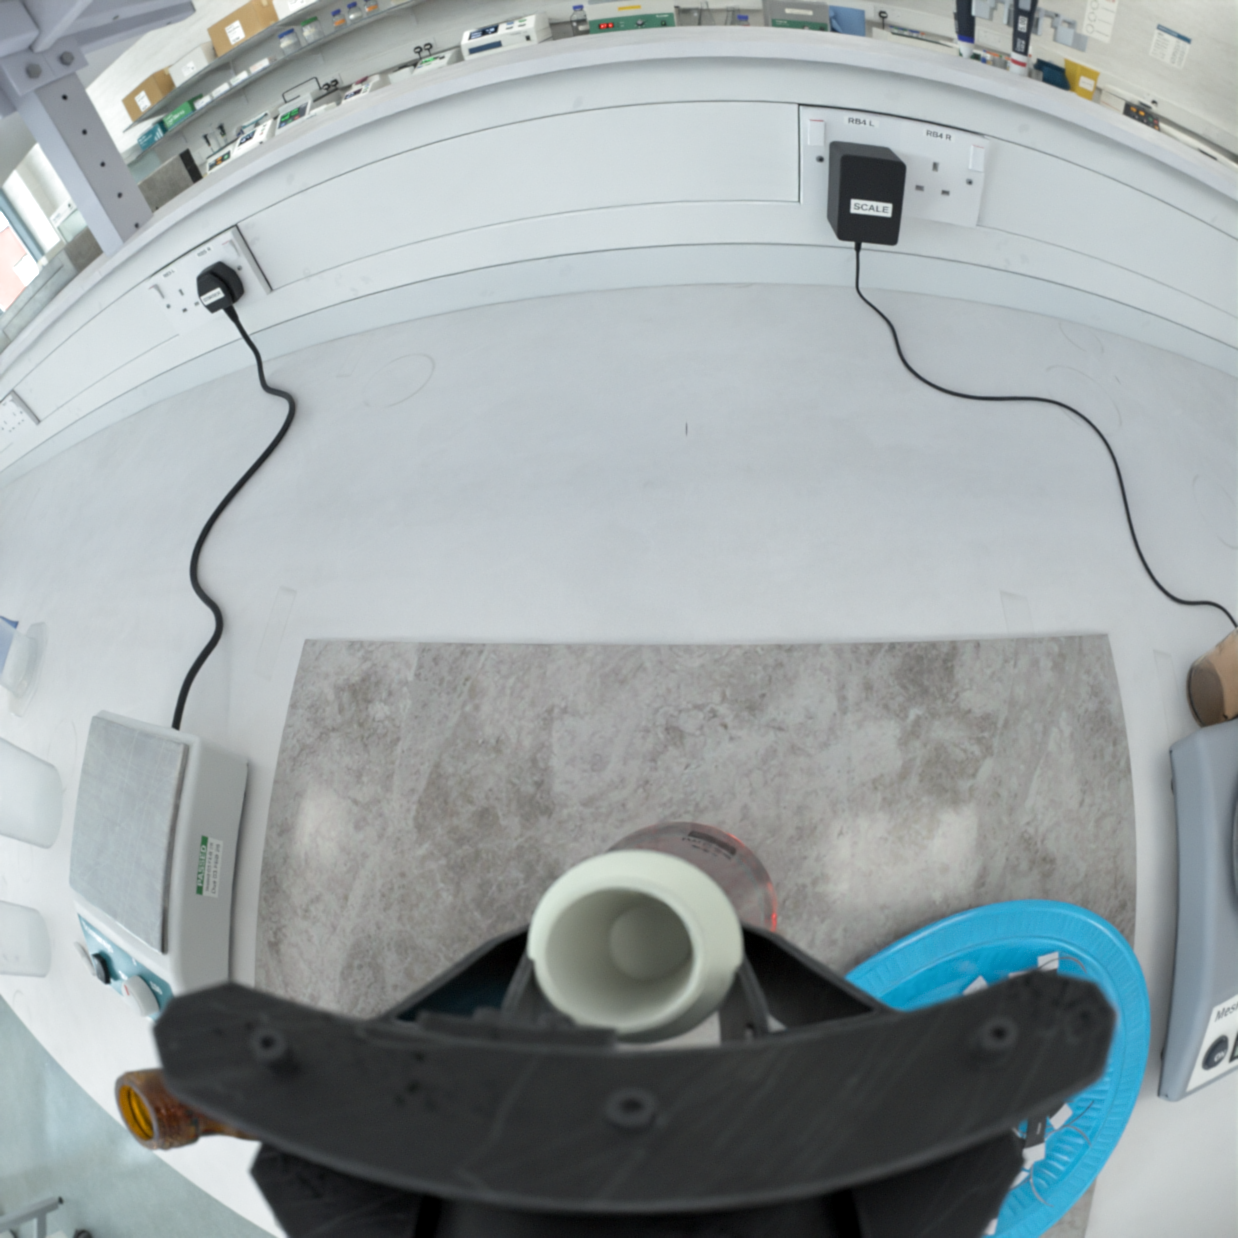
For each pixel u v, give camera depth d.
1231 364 0.325
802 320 0.398
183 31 1.238
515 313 0.448
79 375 0.459
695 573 0.308
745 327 0.400
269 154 0.270
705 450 0.346
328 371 0.459
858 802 0.238
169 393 0.524
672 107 0.292
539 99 0.287
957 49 1.300
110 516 0.443
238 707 0.308
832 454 0.333
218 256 0.363
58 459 0.579
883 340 0.379
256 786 0.281
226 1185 0.141
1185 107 1.123
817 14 1.375
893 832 0.229
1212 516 0.269
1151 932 0.167
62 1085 0.680
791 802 0.244
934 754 0.242
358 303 0.451
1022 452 0.317
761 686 0.271
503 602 0.315
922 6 1.392
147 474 0.458
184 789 0.225
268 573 0.354
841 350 0.377
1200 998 0.112
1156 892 0.177
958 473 0.316
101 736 0.240
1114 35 1.007
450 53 1.741
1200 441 0.302
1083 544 0.280
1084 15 1.000
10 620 0.417
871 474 0.323
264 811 0.273
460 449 0.376
